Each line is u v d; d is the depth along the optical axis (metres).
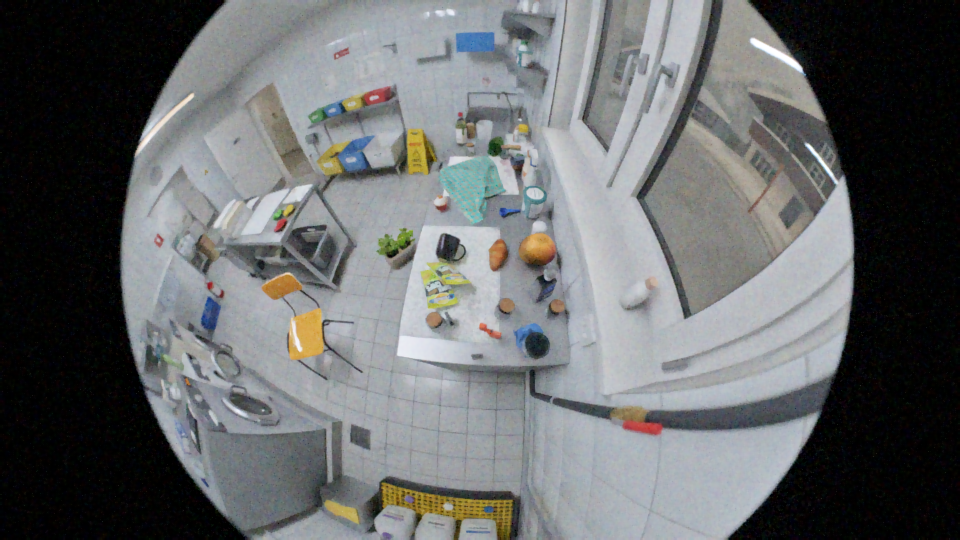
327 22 0.807
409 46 1.336
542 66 0.907
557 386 0.710
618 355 0.386
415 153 2.406
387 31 1.190
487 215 0.976
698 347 0.232
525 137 1.369
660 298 0.371
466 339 0.674
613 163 0.566
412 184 2.502
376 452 0.987
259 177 2.065
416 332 0.681
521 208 1.004
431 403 1.256
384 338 1.501
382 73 1.655
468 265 0.827
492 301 0.749
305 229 1.586
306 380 1.209
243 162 1.595
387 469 0.917
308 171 2.990
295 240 1.705
